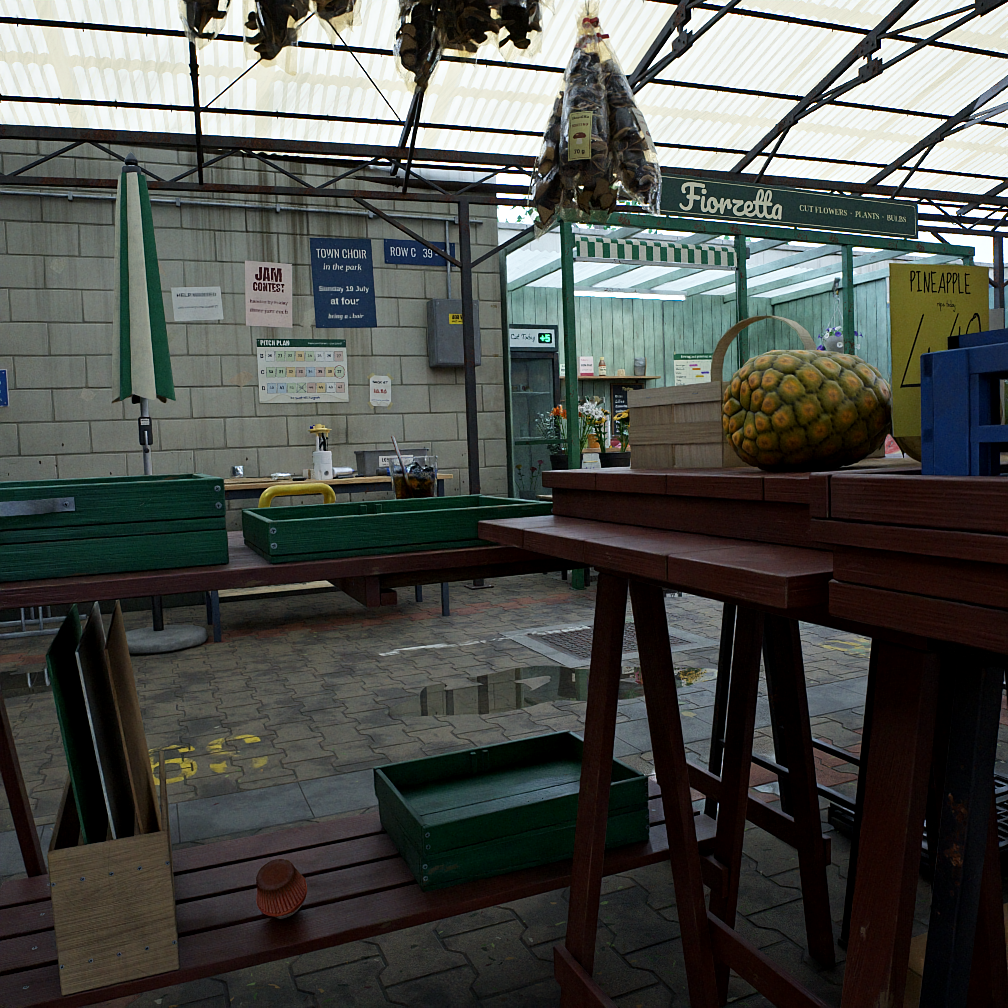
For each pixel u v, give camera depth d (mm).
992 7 4027
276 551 1051
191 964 1106
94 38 4248
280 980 1484
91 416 5137
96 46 4307
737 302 5896
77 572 995
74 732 1131
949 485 441
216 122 5076
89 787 1174
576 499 1071
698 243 6081
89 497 996
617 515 979
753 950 1107
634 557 744
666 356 8521
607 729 1103
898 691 676
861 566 514
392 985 1464
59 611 5114
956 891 525
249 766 2548
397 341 5864
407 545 1121
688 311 8602
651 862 1374
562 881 1311
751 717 1358
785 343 8886
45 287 5008
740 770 1357
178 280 5295
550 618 4607
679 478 843
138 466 5255
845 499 510
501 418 6192
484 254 6085
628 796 1409
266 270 5500
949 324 689
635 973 1471
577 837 1138
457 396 6053
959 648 537
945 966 527
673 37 4746
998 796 1976
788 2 4552
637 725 2797
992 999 713
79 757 1133
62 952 1038
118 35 4269
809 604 575
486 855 1313
